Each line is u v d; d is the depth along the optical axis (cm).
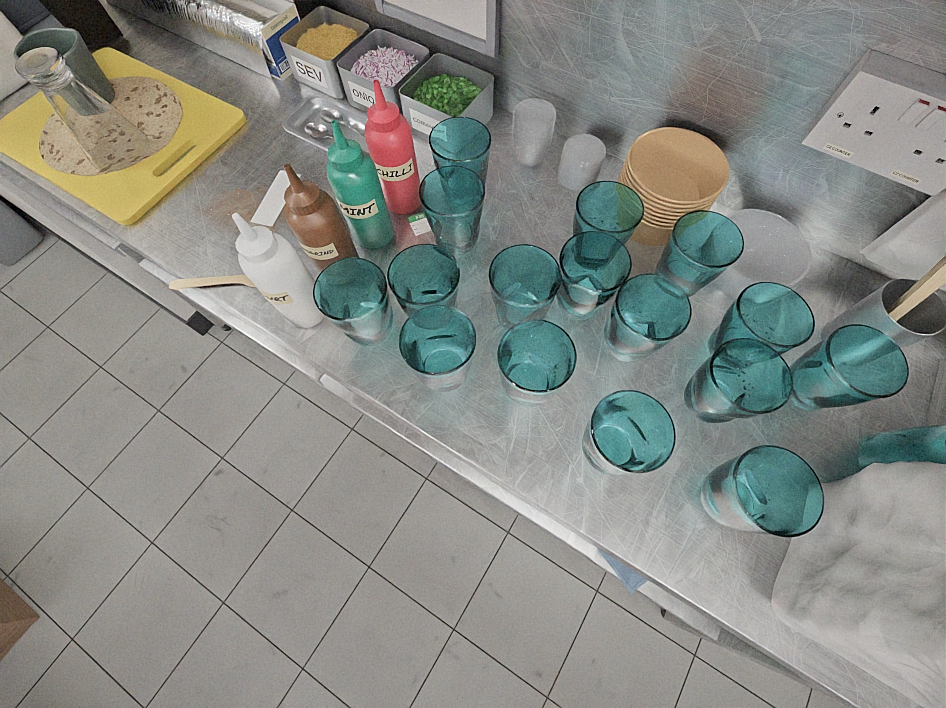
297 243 64.0
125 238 64.6
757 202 63.0
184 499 136.2
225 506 135.4
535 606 124.5
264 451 141.9
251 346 156.3
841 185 55.0
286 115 71.7
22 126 72.1
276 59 74.6
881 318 48.6
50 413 147.1
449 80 70.3
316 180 68.6
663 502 49.9
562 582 126.9
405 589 126.4
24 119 72.8
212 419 146.1
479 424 53.5
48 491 137.3
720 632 92.0
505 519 133.6
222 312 65.6
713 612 45.6
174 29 81.7
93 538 131.9
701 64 52.7
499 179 68.5
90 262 170.6
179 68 79.2
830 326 56.2
